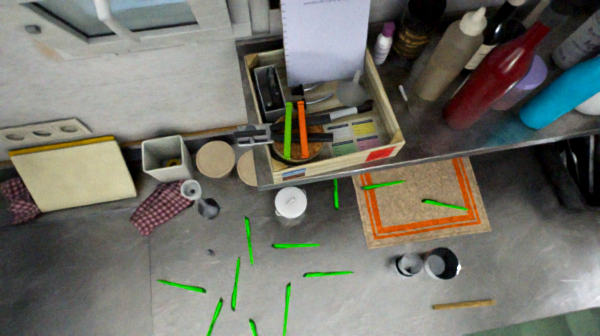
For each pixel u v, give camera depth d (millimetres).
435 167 1167
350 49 707
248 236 1072
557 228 1107
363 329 997
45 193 1062
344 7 643
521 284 1047
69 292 1016
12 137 946
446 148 712
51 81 768
